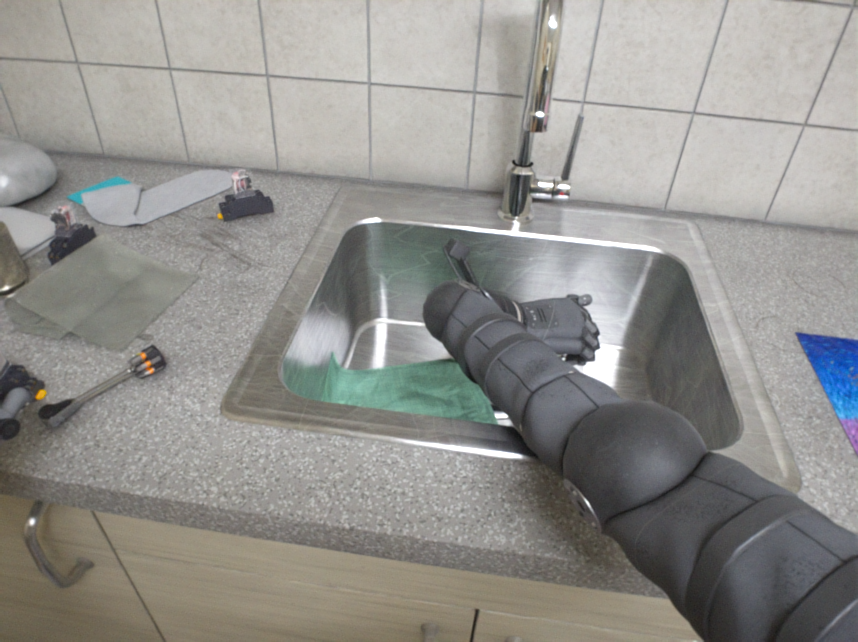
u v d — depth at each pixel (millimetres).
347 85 858
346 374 848
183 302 694
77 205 860
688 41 760
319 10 800
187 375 603
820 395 615
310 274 743
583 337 744
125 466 515
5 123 972
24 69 908
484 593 593
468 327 582
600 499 372
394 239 870
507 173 829
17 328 648
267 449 536
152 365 595
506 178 835
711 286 757
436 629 650
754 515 291
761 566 272
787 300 744
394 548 489
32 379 567
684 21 746
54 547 670
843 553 261
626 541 347
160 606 727
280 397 582
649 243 832
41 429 541
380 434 549
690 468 365
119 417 557
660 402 805
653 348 867
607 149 863
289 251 786
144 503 502
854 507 509
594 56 788
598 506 375
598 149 865
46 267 738
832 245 855
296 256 777
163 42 855
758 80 776
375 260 891
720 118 813
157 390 585
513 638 641
